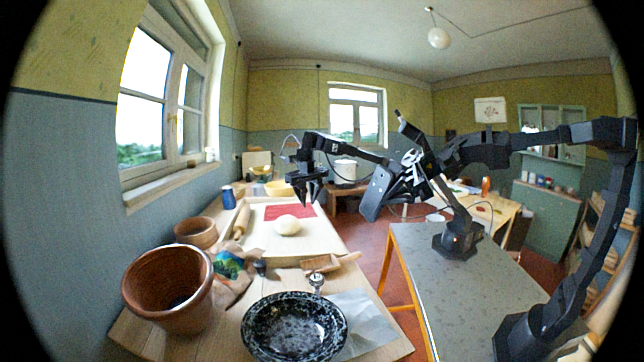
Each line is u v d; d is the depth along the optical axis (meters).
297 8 1.275
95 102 0.141
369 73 2.975
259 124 2.776
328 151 0.471
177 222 0.688
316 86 2.840
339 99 3.102
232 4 0.984
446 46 1.009
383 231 2.328
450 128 3.025
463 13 0.768
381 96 3.253
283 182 1.419
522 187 1.211
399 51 2.164
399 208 3.114
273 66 2.603
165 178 0.664
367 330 0.295
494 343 0.098
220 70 1.279
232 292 0.387
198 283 0.338
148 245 0.417
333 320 0.302
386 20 1.405
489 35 0.853
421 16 1.135
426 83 3.277
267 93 2.693
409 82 3.183
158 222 0.521
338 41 2.089
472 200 1.100
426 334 0.229
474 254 0.416
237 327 0.286
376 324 0.309
